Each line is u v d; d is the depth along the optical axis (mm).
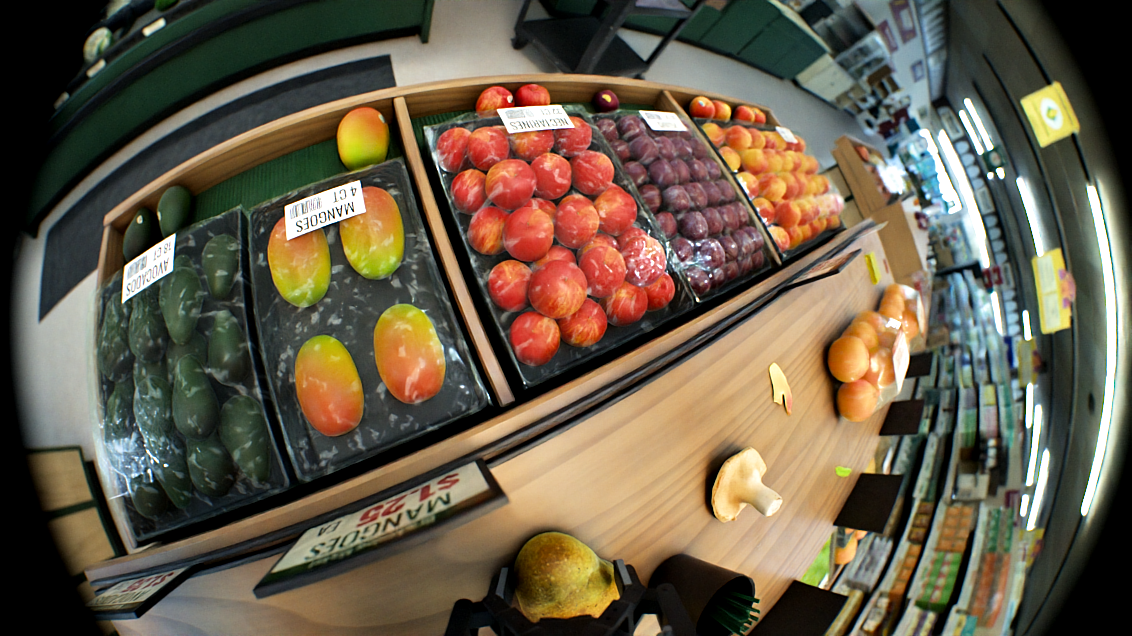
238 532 134
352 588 164
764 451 351
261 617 117
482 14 1504
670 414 304
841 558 626
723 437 327
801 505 371
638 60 1644
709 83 2307
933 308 5059
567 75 542
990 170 2671
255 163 333
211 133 767
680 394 313
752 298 389
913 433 450
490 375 345
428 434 351
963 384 2669
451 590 195
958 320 4019
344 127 349
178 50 373
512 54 1513
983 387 2268
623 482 272
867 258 646
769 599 320
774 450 360
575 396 271
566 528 244
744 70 2808
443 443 225
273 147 335
